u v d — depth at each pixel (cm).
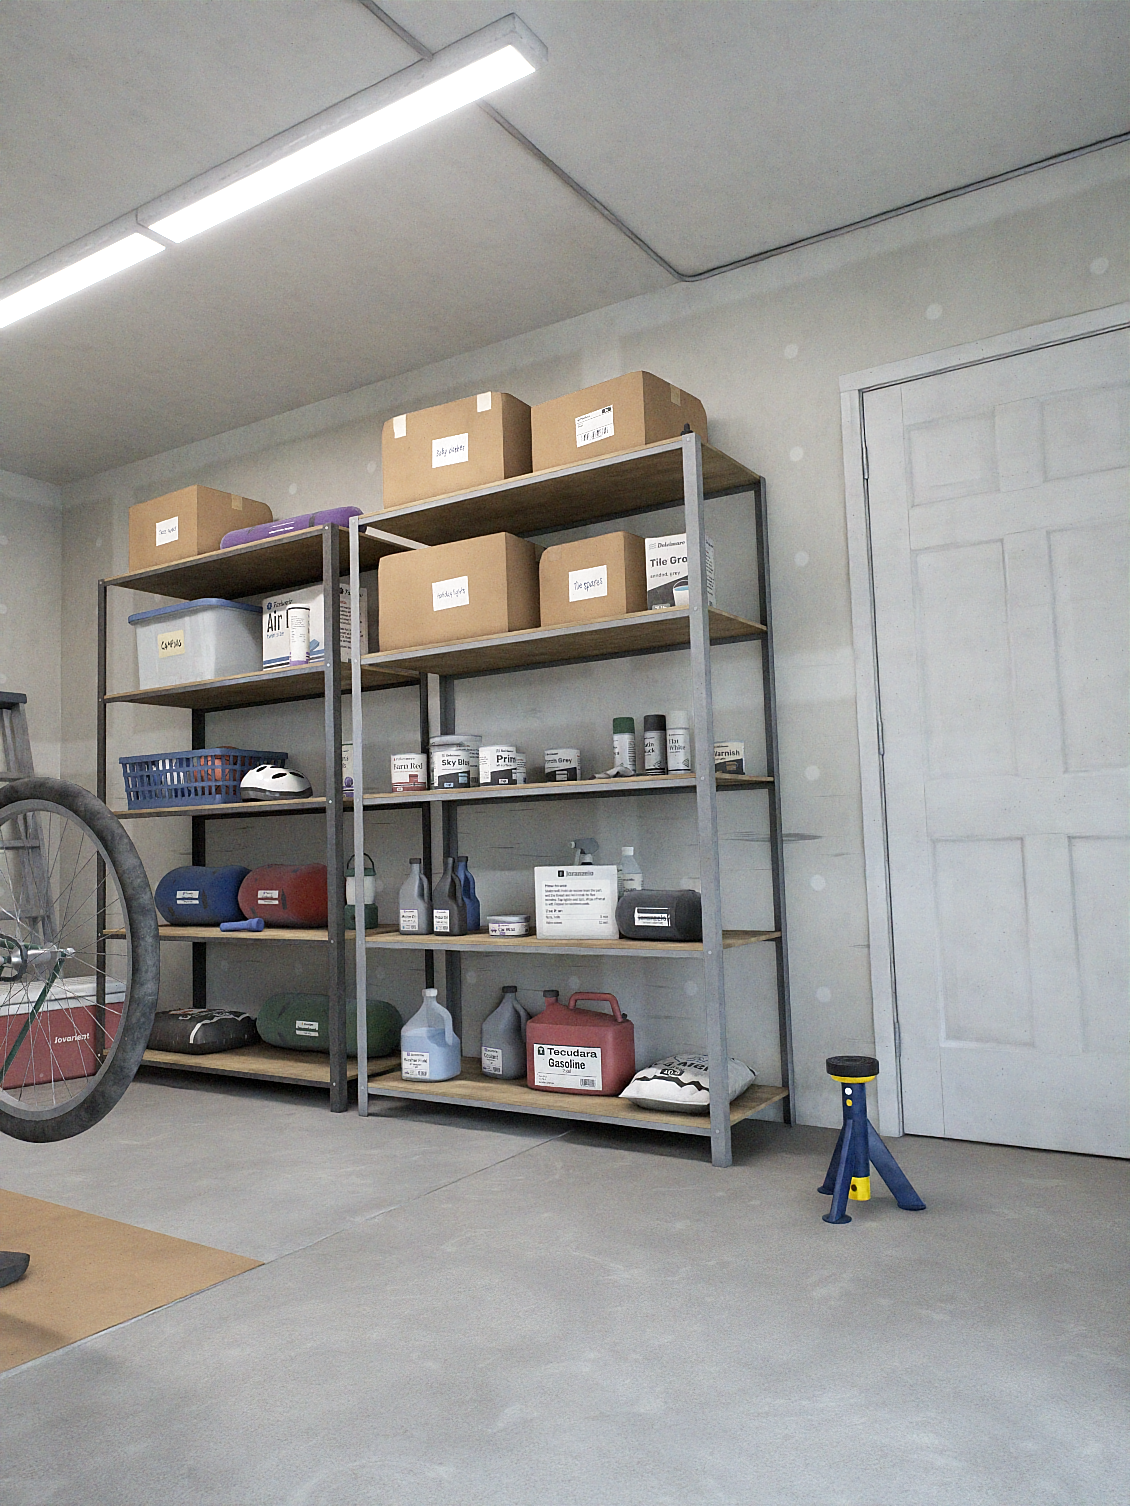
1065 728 279.1
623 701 347.1
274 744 430.0
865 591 306.0
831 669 311.5
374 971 396.4
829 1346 175.0
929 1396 158.6
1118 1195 241.7
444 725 382.6
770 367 326.4
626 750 329.4
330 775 348.9
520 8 229.2
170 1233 236.8
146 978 190.4
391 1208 248.9
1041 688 281.6
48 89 248.8
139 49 237.4
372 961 397.2
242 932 374.4
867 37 240.8
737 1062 307.5
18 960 204.4
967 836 289.5
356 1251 222.8
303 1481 142.3
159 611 406.0
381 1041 369.0
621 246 322.4
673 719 318.5
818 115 266.4
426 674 389.3
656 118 265.6
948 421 298.6
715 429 335.0
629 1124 285.8
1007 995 282.4
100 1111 194.7
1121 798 270.4
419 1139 306.2
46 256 316.3
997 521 289.5
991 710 288.2
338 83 249.9
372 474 409.8
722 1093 272.2
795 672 317.2
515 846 366.3
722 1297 194.9
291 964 418.8
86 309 349.5
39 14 226.6
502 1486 139.8
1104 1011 270.3
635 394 304.2
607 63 246.2
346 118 255.1
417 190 291.7
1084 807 274.7
